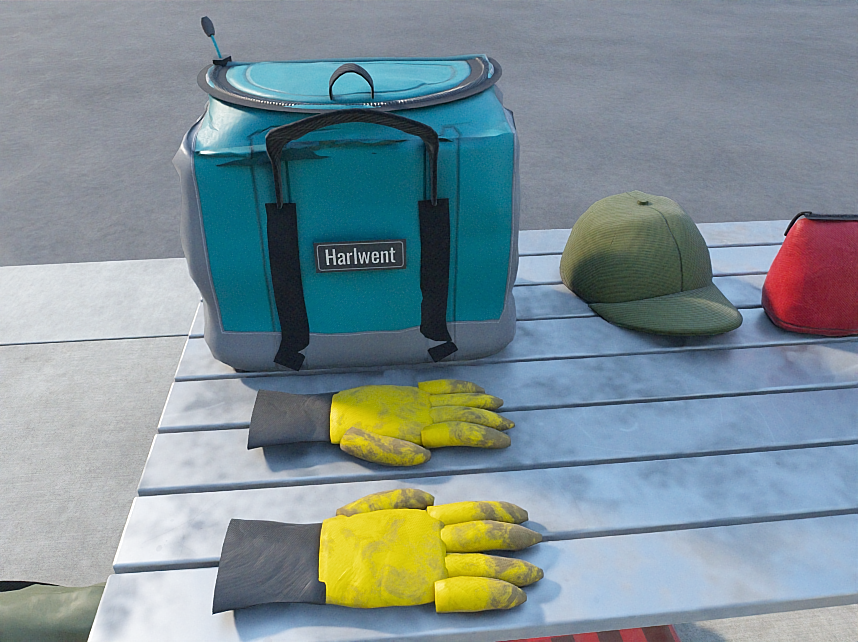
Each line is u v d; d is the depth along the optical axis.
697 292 0.693
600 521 0.491
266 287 0.579
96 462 1.442
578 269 0.733
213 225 0.548
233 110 0.539
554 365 0.644
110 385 1.657
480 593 0.422
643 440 0.560
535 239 0.860
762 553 0.466
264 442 0.536
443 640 0.422
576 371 0.636
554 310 0.723
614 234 0.703
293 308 0.588
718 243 0.851
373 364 0.627
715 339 0.679
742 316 0.676
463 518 0.468
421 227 0.556
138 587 0.445
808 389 0.619
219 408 0.593
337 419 0.548
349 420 0.546
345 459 0.542
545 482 0.522
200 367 0.641
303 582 0.430
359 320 0.597
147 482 0.521
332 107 0.518
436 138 0.497
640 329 0.675
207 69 0.623
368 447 0.526
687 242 0.690
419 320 0.607
